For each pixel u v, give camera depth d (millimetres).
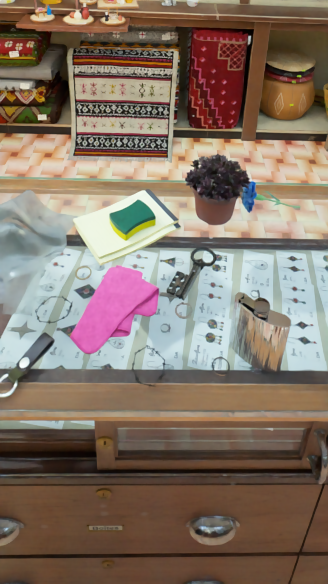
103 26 2336
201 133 2873
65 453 788
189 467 767
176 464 762
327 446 736
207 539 811
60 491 776
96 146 2715
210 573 932
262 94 2930
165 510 813
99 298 829
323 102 3126
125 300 828
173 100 2702
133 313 811
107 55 2607
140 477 763
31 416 674
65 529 836
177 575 932
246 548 885
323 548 893
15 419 682
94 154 2674
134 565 908
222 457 763
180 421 707
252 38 2609
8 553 873
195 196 1024
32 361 723
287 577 948
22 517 813
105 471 768
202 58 2590
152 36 2742
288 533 862
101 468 762
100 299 827
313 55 3181
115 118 2716
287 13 2559
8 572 909
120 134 2731
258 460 762
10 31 2701
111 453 743
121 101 2690
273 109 2904
